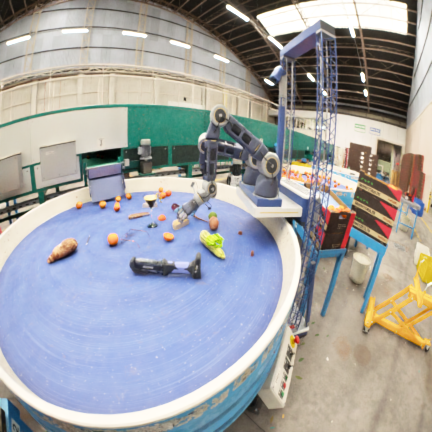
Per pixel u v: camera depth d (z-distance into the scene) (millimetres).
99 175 1690
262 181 1029
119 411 314
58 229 1109
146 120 2131
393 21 5550
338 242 1352
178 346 525
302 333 1289
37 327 423
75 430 190
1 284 487
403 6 3740
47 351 369
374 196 1365
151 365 454
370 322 1256
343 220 1267
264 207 1032
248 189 1192
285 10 11172
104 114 1755
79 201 1507
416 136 8405
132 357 464
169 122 2355
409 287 1056
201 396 297
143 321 593
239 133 960
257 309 676
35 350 346
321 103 891
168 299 703
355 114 17463
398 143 13547
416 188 7092
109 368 411
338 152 9404
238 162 3077
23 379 239
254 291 766
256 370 426
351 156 11044
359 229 1530
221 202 1808
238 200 1725
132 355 470
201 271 878
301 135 5201
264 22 13540
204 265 921
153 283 776
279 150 1155
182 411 272
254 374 435
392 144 14993
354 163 10952
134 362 451
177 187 2093
